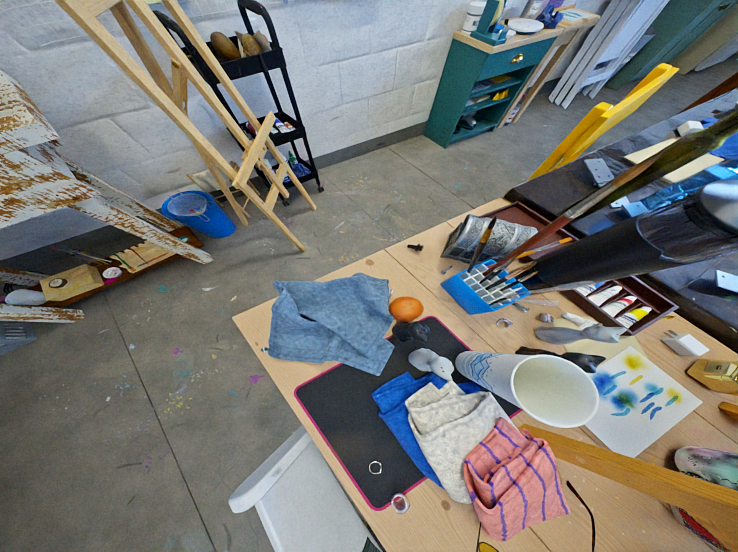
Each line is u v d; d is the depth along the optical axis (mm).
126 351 1032
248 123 973
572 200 466
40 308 964
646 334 373
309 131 1259
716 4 1526
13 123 483
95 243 1260
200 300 1140
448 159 1606
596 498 284
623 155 528
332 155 1493
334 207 1408
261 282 1185
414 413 272
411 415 276
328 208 1404
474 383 334
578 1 1317
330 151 1455
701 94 1997
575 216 186
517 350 356
